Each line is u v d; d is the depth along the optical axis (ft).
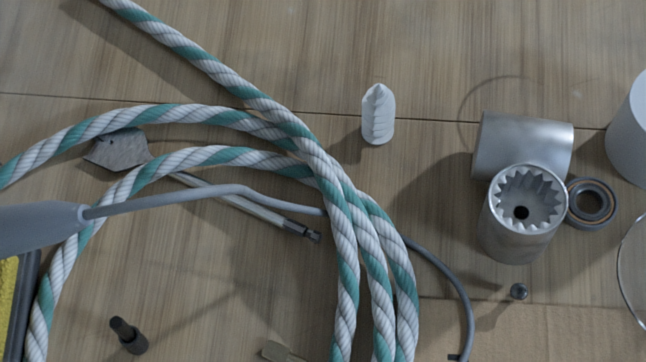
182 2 1.822
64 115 1.725
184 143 1.690
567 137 1.514
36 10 1.827
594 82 1.705
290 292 1.560
